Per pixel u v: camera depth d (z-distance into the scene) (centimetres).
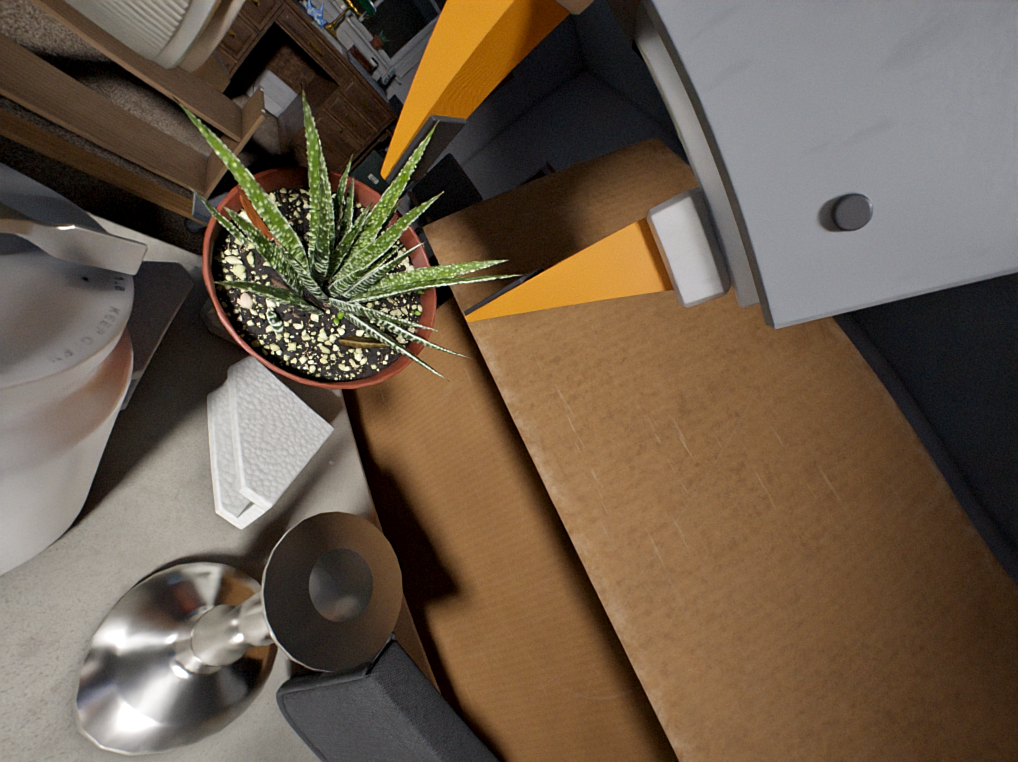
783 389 20.2
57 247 5.8
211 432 19.8
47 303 5.8
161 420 17.9
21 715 8.8
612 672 25.0
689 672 15.9
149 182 81.7
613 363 22.1
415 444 36.9
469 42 6.6
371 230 11.8
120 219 78.6
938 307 106.2
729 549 17.7
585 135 252.8
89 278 6.8
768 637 16.0
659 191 26.7
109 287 7.2
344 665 8.2
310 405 29.4
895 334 137.3
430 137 9.2
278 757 13.7
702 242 6.4
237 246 11.5
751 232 5.2
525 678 27.9
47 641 9.8
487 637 30.0
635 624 17.1
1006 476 106.0
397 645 13.9
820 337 21.1
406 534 35.7
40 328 5.5
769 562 17.2
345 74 162.3
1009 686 13.2
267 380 21.8
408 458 37.0
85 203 70.8
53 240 5.6
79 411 7.2
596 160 28.7
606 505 19.3
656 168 27.7
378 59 198.5
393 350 16.7
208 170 98.5
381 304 15.9
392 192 10.3
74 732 9.3
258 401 20.4
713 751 14.4
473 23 6.3
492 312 11.3
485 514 32.0
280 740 14.3
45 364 5.4
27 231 5.2
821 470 18.4
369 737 12.6
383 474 38.3
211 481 19.0
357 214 15.2
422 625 33.2
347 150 202.0
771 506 18.2
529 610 28.8
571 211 26.8
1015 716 12.9
